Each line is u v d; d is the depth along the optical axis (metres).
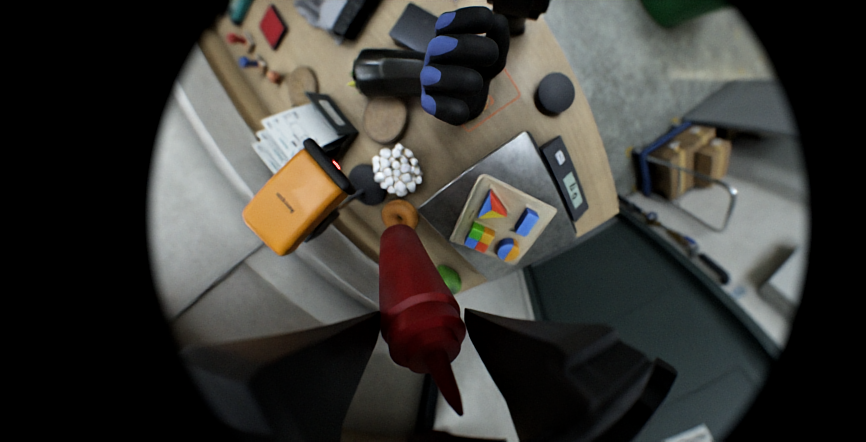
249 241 0.168
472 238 0.338
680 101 0.813
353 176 0.337
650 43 0.642
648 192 1.103
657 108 0.885
